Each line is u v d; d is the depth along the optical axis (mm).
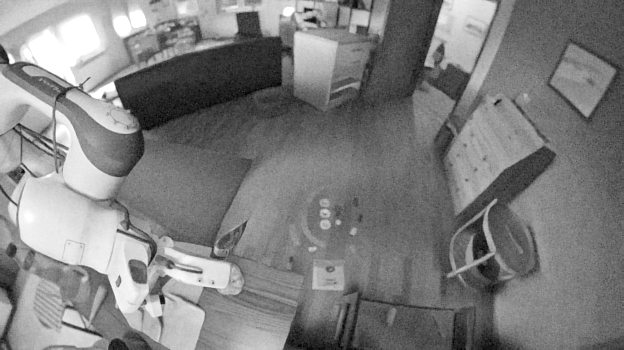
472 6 2030
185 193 1726
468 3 2059
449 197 1736
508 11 960
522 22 834
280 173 1893
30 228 104
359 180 1856
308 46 2107
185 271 197
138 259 194
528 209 964
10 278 810
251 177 1859
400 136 2306
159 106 2051
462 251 1245
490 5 1717
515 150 967
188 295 486
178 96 2097
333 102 2568
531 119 981
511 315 795
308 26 3777
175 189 1751
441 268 1300
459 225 1533
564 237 561
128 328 399
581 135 471
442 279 1243
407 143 2228
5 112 97
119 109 198
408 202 1704
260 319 464
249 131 2276
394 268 1336
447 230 1509
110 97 2049
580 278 346
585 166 447
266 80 2533
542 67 754
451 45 2891
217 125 2357
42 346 620
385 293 1225
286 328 451
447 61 3163
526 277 803
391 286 1253
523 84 1034
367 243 1471
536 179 917
